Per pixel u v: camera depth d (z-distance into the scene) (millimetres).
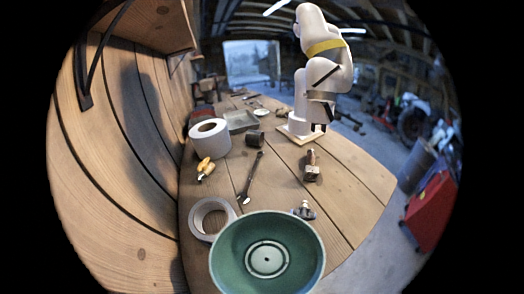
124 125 146
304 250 145
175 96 552
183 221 242
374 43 2179
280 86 4924
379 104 2304
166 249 140
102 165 76
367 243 514
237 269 137
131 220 99
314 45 188
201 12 1185
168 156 346
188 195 313
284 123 632
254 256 169
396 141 1569
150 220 148
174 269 116
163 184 259
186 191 325
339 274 396
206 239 177
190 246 189
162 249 130
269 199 295
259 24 4036
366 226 168
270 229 197
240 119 709
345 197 257
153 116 286
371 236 548
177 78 625
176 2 73
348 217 209
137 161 176
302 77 376
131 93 169
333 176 324
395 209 608
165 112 389
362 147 1612
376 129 2057
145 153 214
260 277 135
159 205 204
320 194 284
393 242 332
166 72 420
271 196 302
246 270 144
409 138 1224
